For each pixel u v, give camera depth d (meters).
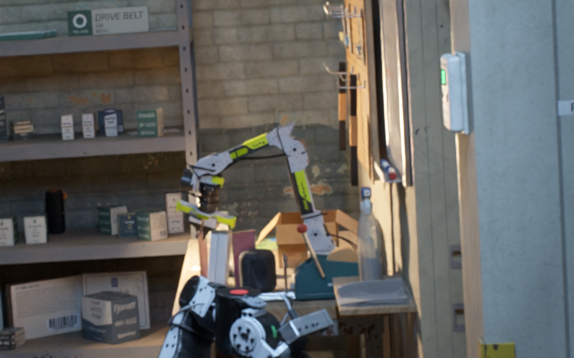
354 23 5.308
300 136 6.627
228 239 5.004
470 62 2.881
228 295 2.509
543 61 2.861
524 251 2.897
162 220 6.293
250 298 2.487
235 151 5.109
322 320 2.417
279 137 5.085
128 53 6.629
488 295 2.909
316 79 6.599
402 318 4.770
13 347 6.354
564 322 2.907
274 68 6.603
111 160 6.677
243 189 6.663
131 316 6.359
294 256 5.418
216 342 2.563
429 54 4.087
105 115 6.365
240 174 6.656
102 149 6.210
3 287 6.754
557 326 2.908
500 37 2.860
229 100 6.627
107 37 6.165
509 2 2.853
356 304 4.305
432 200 4.125
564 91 2.864
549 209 2.887
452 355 4.163
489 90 2.871
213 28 6.604
